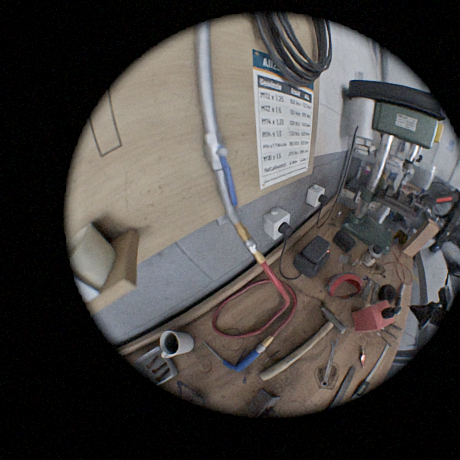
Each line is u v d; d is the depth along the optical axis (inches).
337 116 15.36
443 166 26.95
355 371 5.15
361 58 10.45
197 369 6.27
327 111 12.90
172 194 5.87
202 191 7.24
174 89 3.02
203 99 3.91
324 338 9.92
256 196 11.03
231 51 3.07
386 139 12.41
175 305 10.23
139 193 4.36
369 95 9.43
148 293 7.07
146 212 5.02
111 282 2.00
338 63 8.46
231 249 13.15
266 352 9.23
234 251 13.70
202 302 12.40
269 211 14.78
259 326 12.01
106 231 3.25
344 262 18.60
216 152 5.58
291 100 7.83
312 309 13.38
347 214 29.16
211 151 5.60
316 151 15.82
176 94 3.25
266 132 8.22
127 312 5.26
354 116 13.72
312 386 4.99
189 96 3.74
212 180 7.39
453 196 7.20
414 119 6.68
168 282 8.56
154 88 2.34
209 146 5.41
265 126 7.86
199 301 13.28
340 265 18.34
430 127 5.22
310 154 13.86
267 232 15.46
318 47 4.60
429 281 9.40
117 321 4.12
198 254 10.07
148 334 6.91
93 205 2.36
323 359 7.69
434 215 36.31
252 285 16.41
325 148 17.34
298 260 16.87
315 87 8.43
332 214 29.40
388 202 15.24
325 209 28.19
